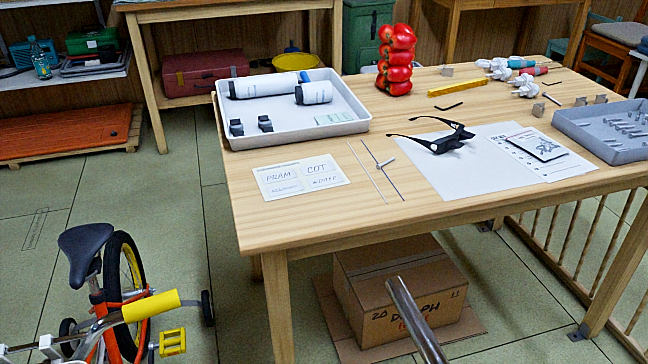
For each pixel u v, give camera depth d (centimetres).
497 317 153.4
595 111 114.2
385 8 266.1
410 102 123.2
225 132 101.3
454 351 142.7
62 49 255.0
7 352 65.9
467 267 173.1
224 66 237.8
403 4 297.8
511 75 139.6
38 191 215.9
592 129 109.7
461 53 331.5
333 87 131.0
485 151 101.6
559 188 90.2
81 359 70.1
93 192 215.0
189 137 259.1
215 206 205.6
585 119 114.1
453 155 100.2
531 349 142.8
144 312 69.3
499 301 159.2
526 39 329.8
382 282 139.3
